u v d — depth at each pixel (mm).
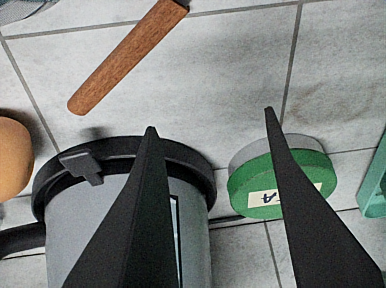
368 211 569
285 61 368
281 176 151
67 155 364
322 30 347
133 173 169
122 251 147
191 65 357
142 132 416
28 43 319
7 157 336
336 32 350
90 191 400
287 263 566
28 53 327
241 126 429
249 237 588
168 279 179
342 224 134
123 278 141
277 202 473
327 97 412
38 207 458
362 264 125
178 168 433
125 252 146
